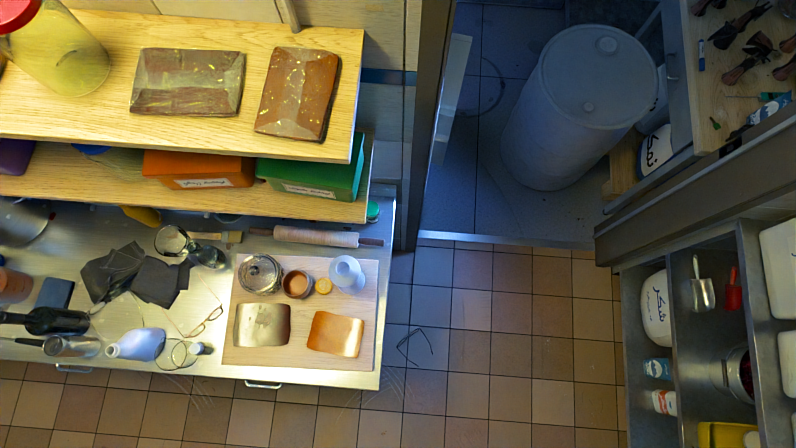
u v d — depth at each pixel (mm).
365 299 1380
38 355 1353
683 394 1695
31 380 2167
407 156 1217
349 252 1441
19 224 1362
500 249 2347
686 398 1691
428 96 913
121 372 2178
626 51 1815
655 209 1800
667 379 1954
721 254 1836
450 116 1873
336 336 1349
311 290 1386
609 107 1749
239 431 2113
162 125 695
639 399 2066
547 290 2293
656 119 2221
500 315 2260
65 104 703
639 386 2081
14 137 703
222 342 1366
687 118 1688
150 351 1295
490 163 2473
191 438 2104
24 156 1025
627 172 2324
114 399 2146
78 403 2140
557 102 1756
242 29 741
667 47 1864
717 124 1597
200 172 923
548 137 1918
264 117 686
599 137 1814
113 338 1367
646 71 1792
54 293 1383
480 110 2557
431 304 2272
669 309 1802
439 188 2433
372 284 1392
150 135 691
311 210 1016
